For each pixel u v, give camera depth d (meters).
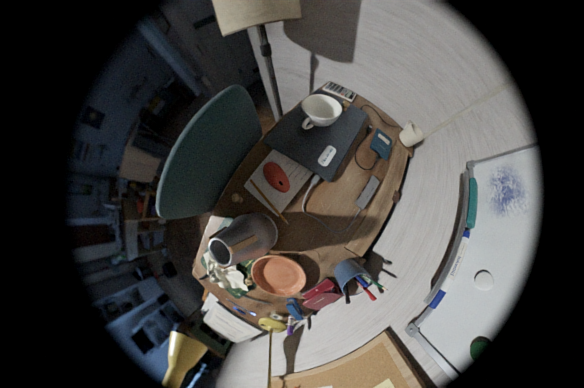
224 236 0.142
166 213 0.145
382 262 0.256
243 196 0.328
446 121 0.146
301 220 0.322
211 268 0.271
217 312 0.263
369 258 0.325
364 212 0.323
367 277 0.214
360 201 0.313
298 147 0.320
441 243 0.107
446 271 0.052
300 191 0.329
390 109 0.340
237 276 0.289
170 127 1.234
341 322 0.177
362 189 0.330
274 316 0.272
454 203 0.107
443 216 0.131
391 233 0.303
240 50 0.558
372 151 0.342
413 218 0.238
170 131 1.218
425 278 0.098
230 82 0.922
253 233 0.203
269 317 0.280
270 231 0.259
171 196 0.148
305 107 0.292
